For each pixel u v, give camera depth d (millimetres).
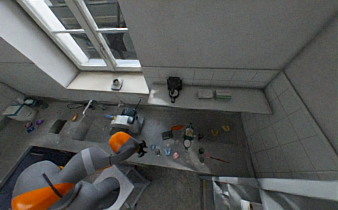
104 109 1567
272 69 791
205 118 1379
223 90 907
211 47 722
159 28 671
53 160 1669
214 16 584
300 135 628
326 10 506
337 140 484
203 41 698
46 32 1136
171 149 1210
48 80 1314
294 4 505
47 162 565
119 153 655
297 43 633
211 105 893
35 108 1695
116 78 1319
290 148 679
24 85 1503
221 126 1305
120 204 1028
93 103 1628
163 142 1259
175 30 667
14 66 1180
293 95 679
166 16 614
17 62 1130
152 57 850
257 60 751
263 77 849
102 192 874
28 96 1769
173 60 846
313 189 267
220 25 613
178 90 987
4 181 1196
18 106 1466
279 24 573
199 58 800
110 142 695
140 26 677
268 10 534
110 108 1586
